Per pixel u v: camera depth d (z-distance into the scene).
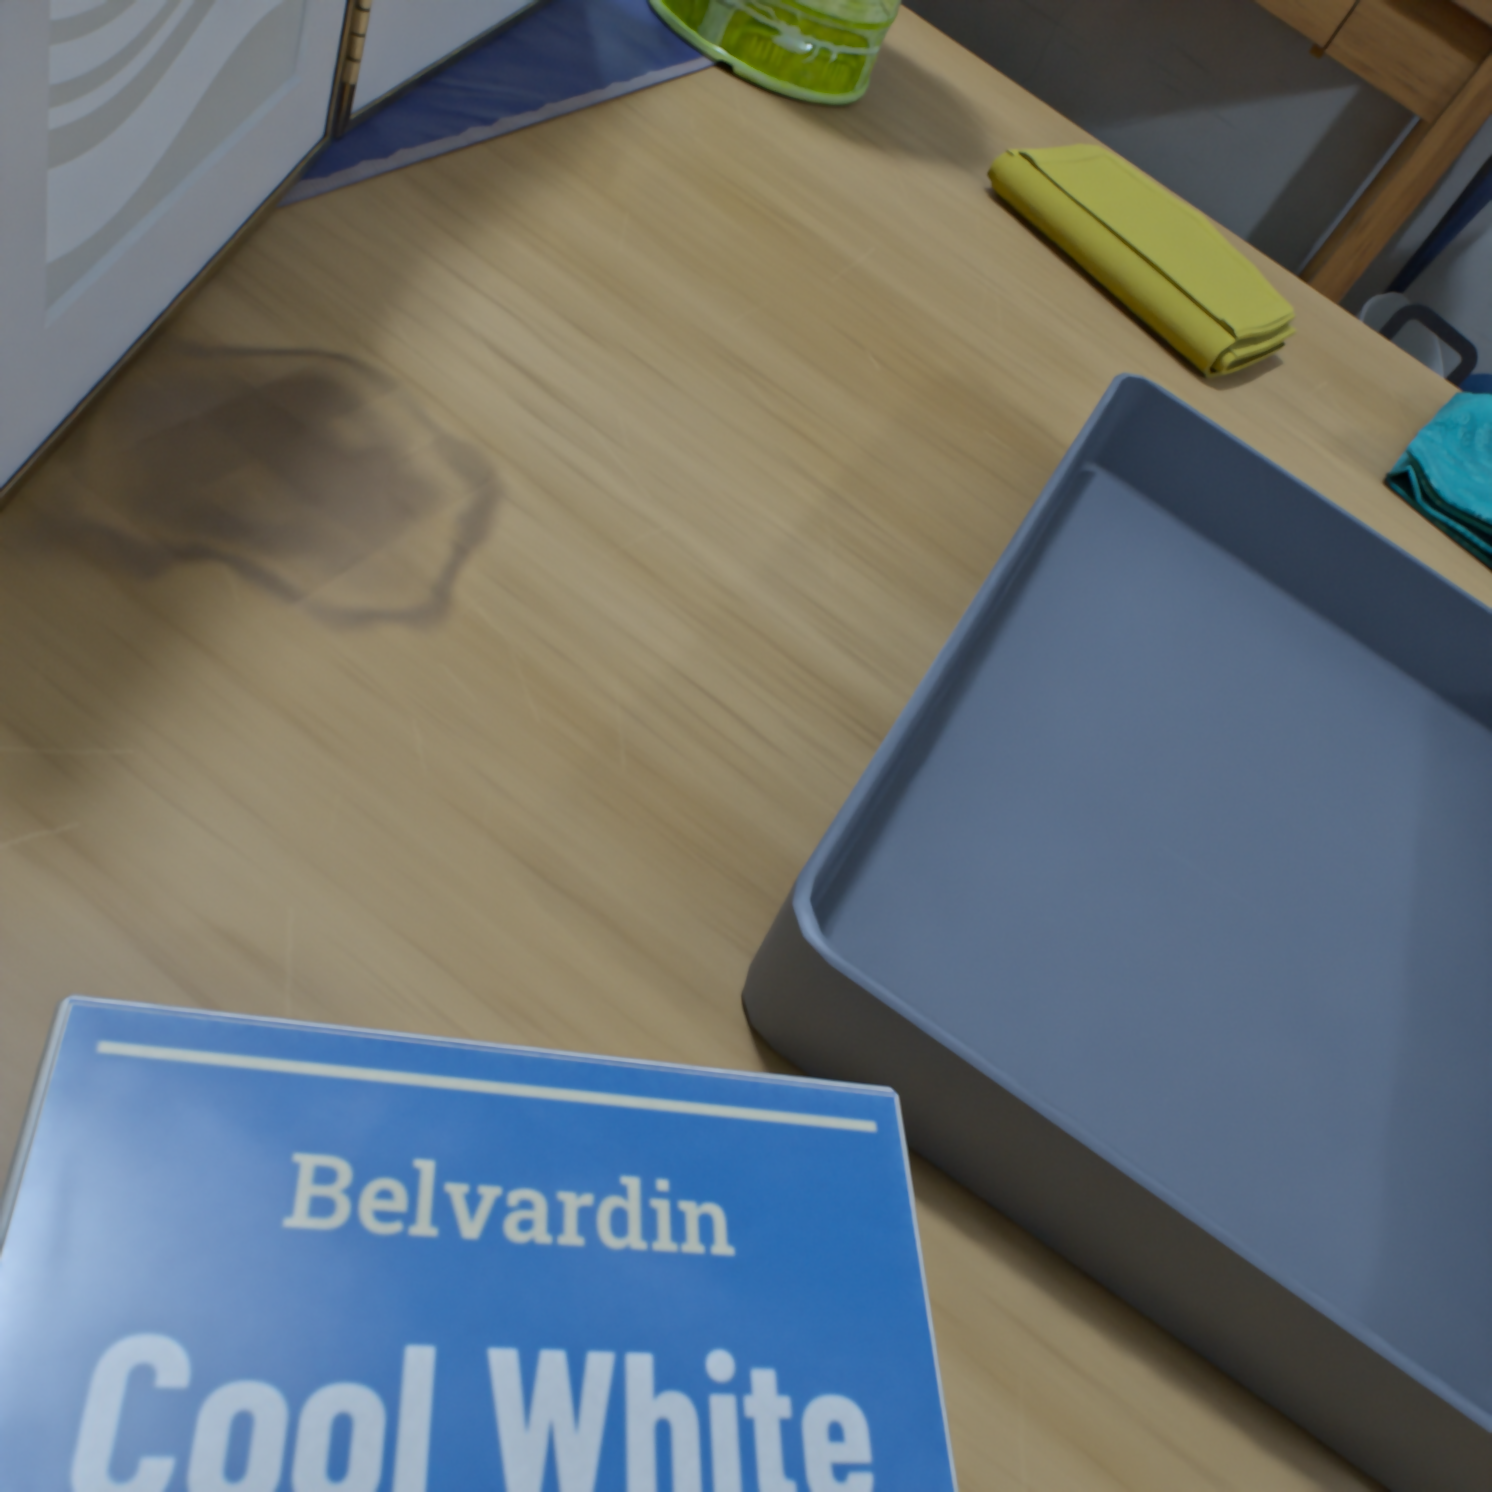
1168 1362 0.235
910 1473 0.142
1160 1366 0.234
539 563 0.299
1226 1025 0.288
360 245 0.347
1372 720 0.391
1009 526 0.386
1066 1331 0.231
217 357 0.299
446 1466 0.125
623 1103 0.155
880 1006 0.217
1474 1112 0.302
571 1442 0.131
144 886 0.215
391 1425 0.126
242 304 0.314
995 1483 0.209
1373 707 0.396
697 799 0.274
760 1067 0.240
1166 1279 0.227
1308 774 0.360
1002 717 0.323
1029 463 0.414
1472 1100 0.304
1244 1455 0.230
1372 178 2.086
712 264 0.413
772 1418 0.140
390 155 0.377
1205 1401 0.233
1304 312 0.595
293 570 0.269
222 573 0.261
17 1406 0.115
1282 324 0.523
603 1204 0.147
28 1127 0.130
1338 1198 0.269
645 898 0.253
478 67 0.430
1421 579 0.399
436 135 0.393
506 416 0.326
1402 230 2.104
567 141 0.425
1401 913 0.338
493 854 0.245
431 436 0.311
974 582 0.361
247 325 0.310
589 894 0.248
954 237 0.497
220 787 0.232
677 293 0.394
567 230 0.392
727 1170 0.155
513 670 0.276
